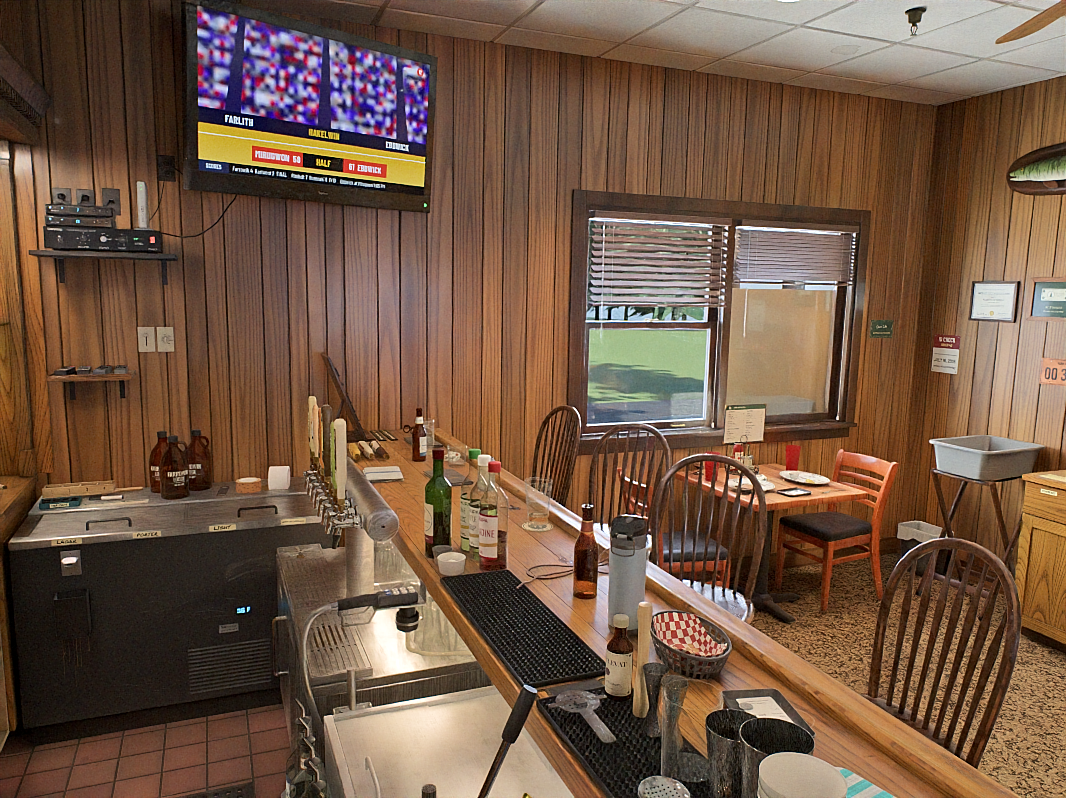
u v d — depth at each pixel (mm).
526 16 3654
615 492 4711
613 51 4165
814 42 3948
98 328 3561
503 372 4330
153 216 3580
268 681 3396
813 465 5261
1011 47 3969
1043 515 4123
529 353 4372
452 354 4209
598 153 4355
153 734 3223
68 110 3399
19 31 3225
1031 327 4676
